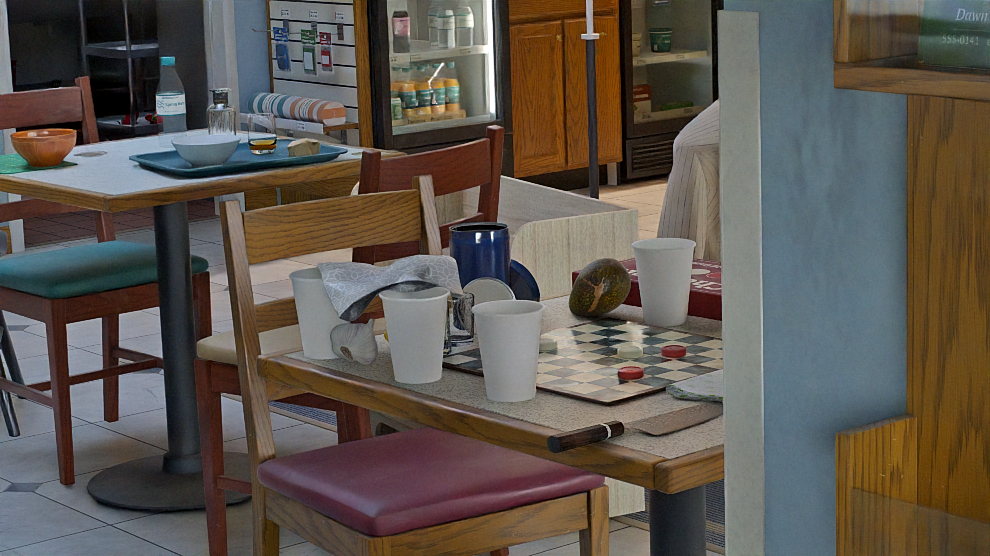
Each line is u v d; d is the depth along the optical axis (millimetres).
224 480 4425
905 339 1514
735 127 1607
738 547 1670
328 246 3665
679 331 3062
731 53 1599
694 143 3545
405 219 3720
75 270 5124
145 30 11745
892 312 1520
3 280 5189
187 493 4950
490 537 3356
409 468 3428
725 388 1656
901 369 1521
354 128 8334
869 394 1547
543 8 8771
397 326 2827
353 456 3497
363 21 8220
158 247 4974
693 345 2976
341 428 4734
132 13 11660
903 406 1525
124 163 4910
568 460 2557
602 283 3162
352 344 2933
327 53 8253
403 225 3720
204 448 4430
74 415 5769
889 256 1515
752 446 1642
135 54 10216
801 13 1544
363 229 3693
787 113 1569
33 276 5105
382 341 3089
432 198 3734
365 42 8238
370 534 3240
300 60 8546
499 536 3365
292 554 4585
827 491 1593
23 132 4940
